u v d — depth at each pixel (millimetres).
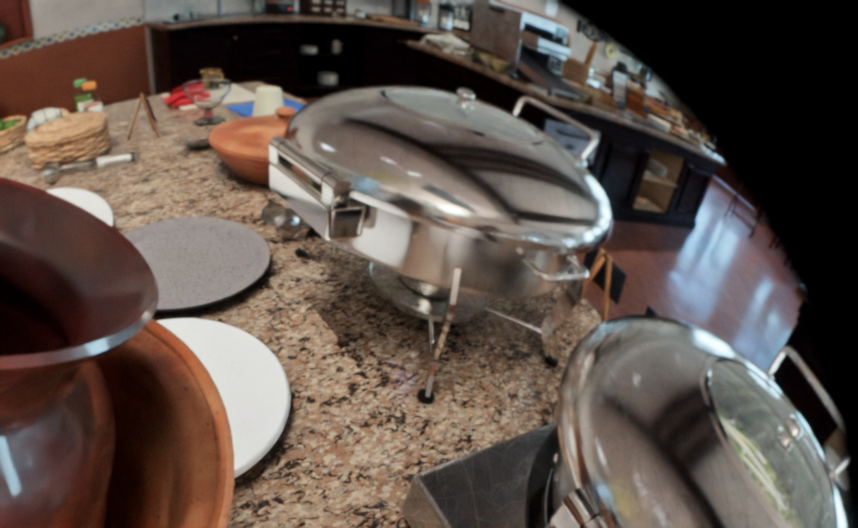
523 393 642
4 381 140
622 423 315
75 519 214
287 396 596
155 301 195
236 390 627
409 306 673
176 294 730
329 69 4085
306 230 836
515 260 473
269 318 709
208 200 902
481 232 423
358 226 500
